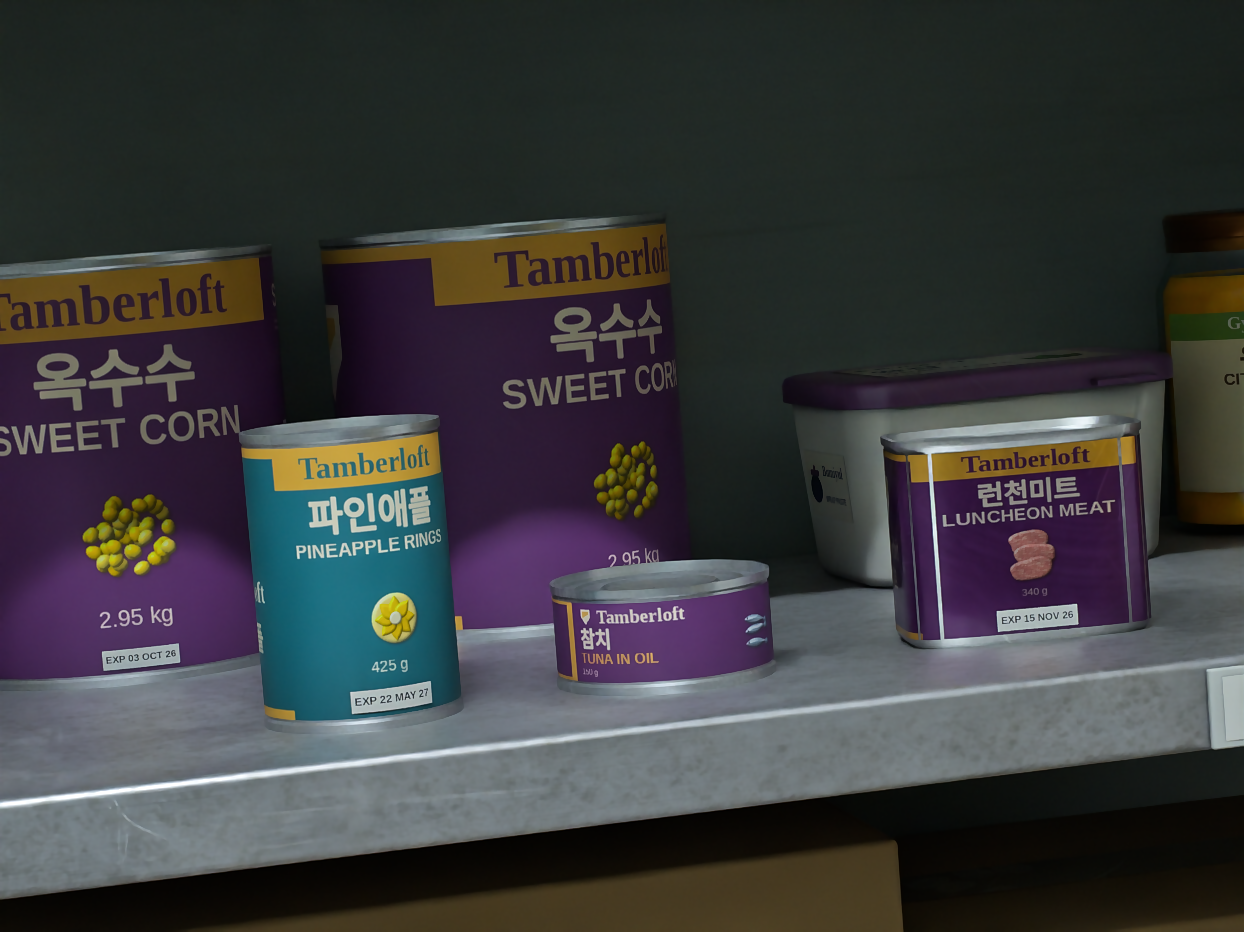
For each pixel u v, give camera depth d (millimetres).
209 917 1234
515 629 1394
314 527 1172
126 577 1342
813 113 1622
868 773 1166
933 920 1350
